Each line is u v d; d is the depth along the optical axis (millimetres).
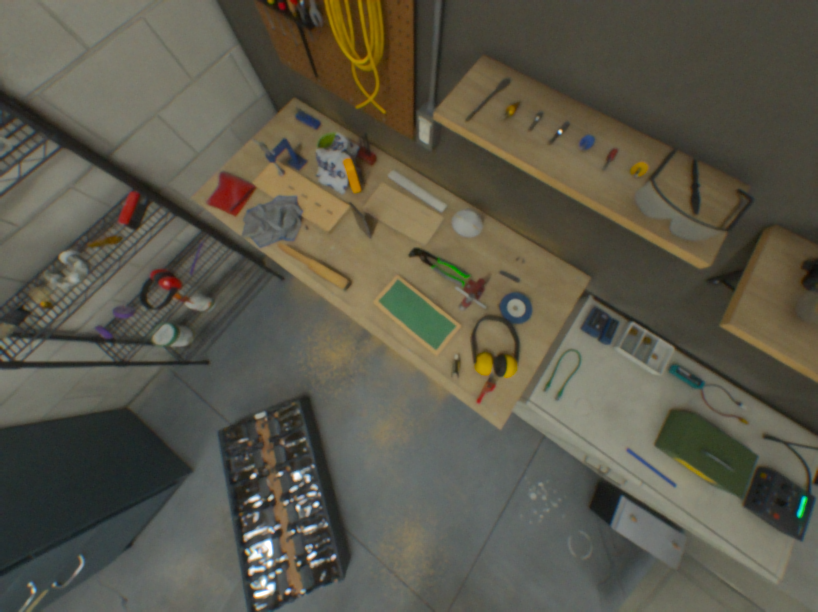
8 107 626
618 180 497
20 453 1164
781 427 915
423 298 921
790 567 1051
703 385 927
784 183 461
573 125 529
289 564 1400
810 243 503
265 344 1805
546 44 501
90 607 1470
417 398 1706
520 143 520
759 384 890
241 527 1431
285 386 1736
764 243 509
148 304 1304
